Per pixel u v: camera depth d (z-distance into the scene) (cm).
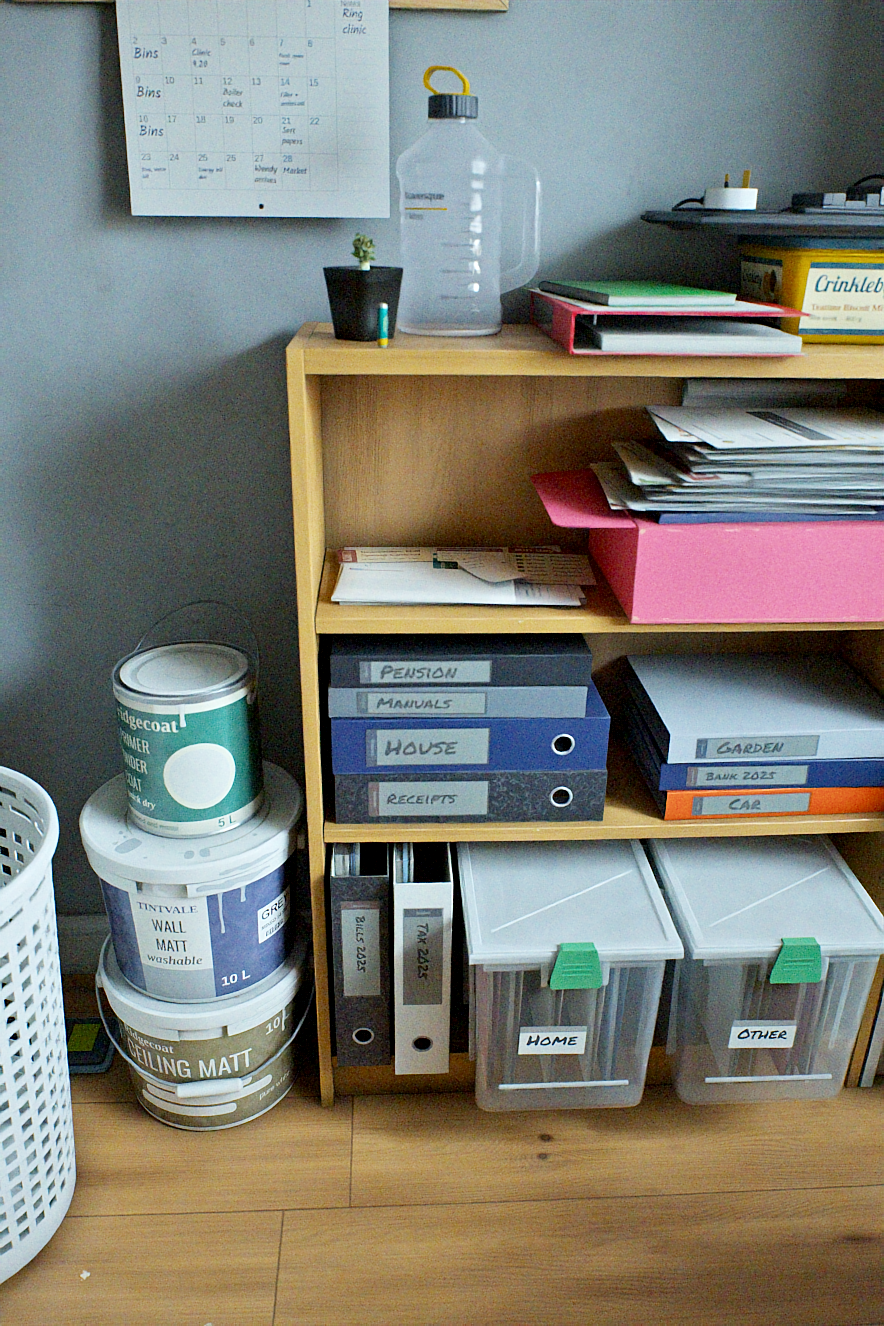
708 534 114.9
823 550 116.3
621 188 128.8
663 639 151.7
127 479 140.3
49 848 111.1
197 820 129.5
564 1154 141.8
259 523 143.8
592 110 125.1
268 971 139.0
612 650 151.9
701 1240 130.0
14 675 151.1
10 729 154.6
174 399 136.3
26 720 154.1
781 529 115.1
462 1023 151.5
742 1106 149.8
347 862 137.6
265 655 152.0
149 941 131.1
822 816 134.9
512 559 137.3
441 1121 146.7
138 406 136.4
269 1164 139.6
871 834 144.5
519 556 138.5
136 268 129.5
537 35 121.5
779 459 113.9
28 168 124.2
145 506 141.9
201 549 144.9
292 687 154.3
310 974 173.5
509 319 134.5
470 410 136.5
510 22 120.8
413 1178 138.0
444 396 135.6
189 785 127.3
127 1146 141.9
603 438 139.0
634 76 123.8
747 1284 124.6
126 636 149.6
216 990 134.8
